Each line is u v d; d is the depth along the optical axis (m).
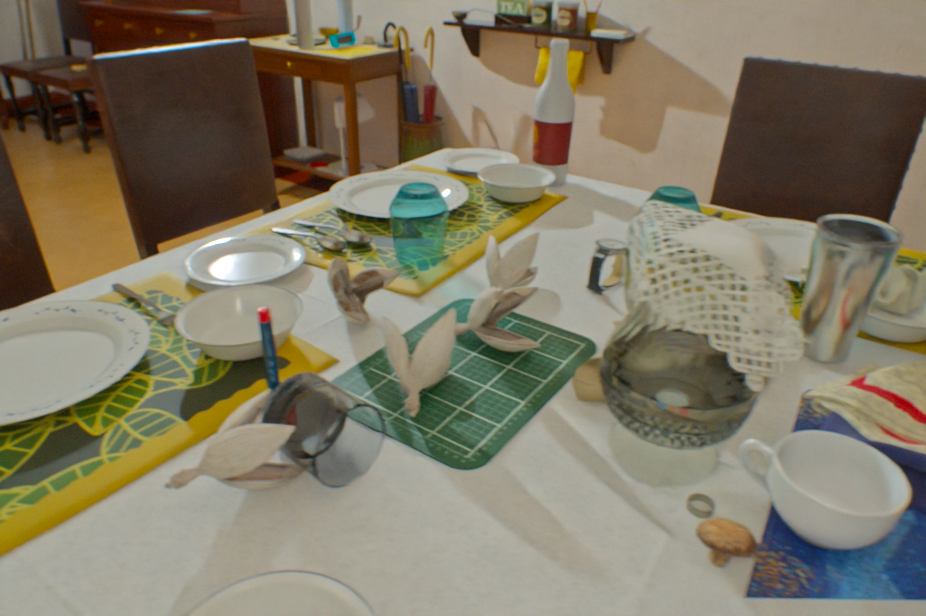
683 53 2.464
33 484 0.620
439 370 0.732
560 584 0.540
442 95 3.145
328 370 0.798
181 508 0.603
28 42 4.961
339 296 0.916
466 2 2.887
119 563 0.548
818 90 1.495
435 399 0.748
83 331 0.848
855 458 0.602
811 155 1.535
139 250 1.590
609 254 0.951
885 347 0.869
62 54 4.929
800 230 1.174
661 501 0.623
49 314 0.864
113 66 1.418
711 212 1.282
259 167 1.753
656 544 0.578
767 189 1.614
